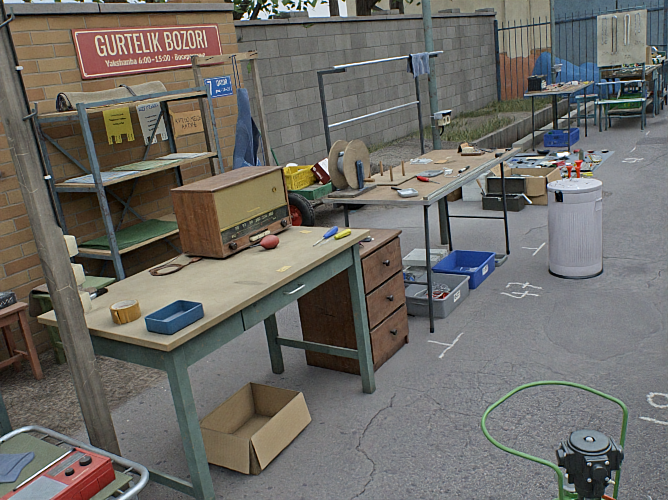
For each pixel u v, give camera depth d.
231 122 5.027
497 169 5.857
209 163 4.854
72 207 3.901
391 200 3.196
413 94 10.071
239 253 2.569
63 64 3.791
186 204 2.510
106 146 4.078
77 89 3.879
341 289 2.922
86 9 3.863
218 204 2.458
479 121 10.683
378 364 3.067
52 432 2.052
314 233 2.721
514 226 5.076
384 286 3.012
